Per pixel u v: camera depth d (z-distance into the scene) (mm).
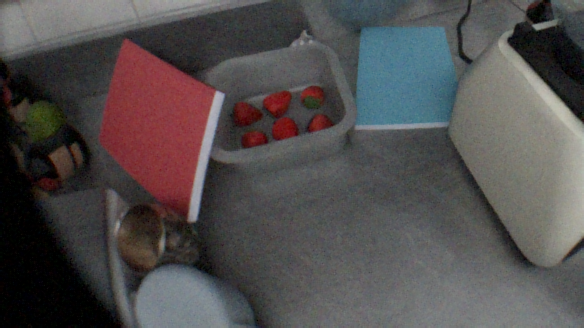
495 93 293
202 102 258
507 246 286
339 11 516
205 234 227
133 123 254
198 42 393
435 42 550
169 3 363
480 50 567
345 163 346
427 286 241
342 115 364
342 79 378
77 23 276
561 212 218
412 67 490
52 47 242
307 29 497
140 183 228
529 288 246
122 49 291
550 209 224
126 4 321
